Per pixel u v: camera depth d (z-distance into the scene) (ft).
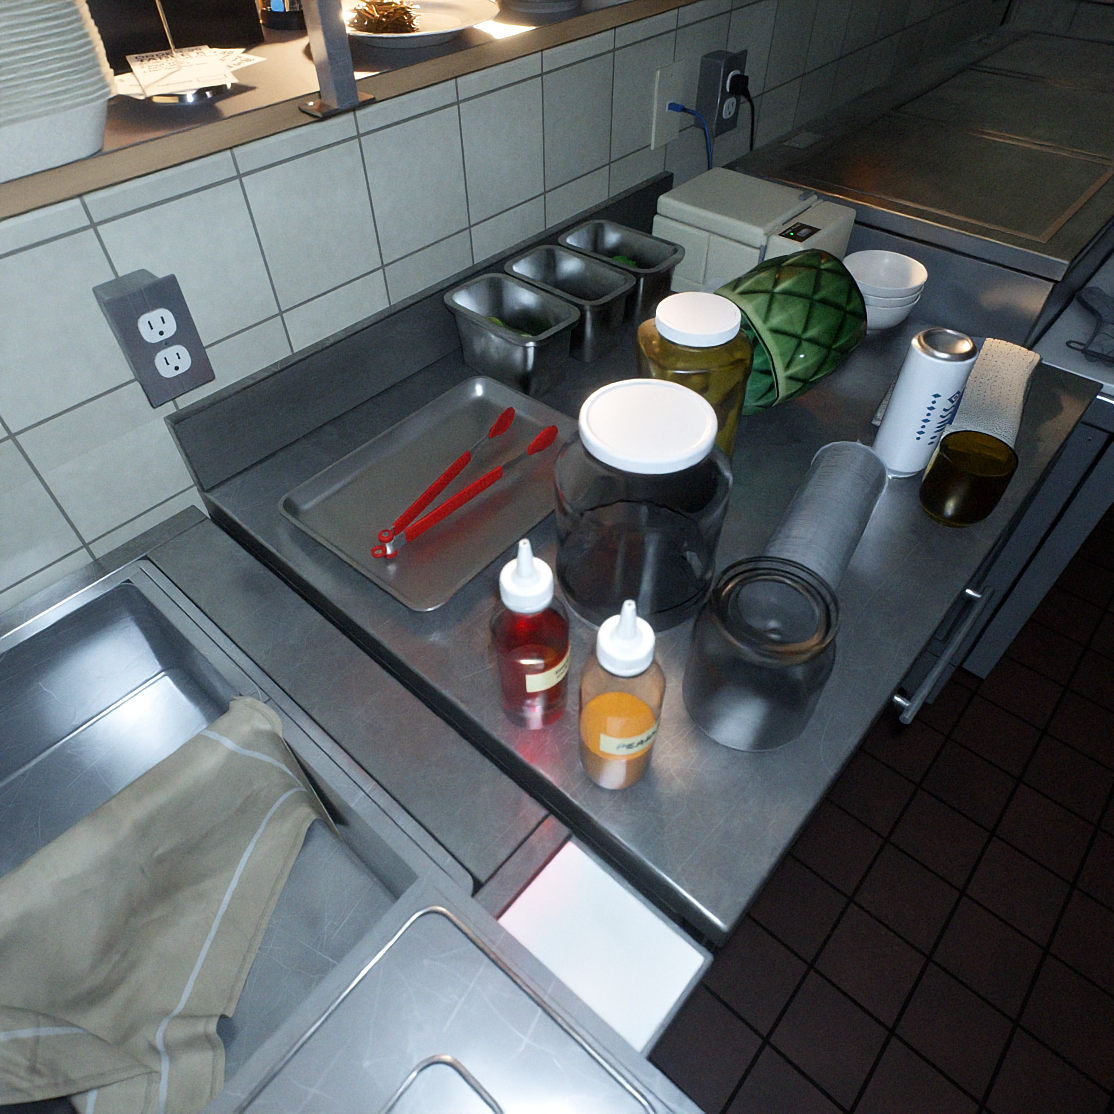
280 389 2.912
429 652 2.361
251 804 2.385
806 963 4.415
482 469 2.952
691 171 4.406
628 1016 1.711
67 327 2.308
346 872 2.428
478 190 3.267
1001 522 2.728
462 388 3.218
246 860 2.434
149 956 2.242
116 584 2.643
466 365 3.463
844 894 4.677
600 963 1.786
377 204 2.921
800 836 4.929
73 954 2.026
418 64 2.511
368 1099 1.592
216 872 2.373
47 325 2.264
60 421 2.426
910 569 2.577
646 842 1.943
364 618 2.456
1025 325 3.430
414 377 3.401
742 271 3.547
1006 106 4.561
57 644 2.577
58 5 1.691
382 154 2.832
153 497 2.808
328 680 2.371
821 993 4.307
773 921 4.574
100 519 2.692
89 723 2.807
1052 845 4.872
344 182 2.770
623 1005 1.726
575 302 3.196
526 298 3.304
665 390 2.123
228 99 2.244
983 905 4.624
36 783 2.650
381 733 2.241
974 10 6.396
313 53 2.079
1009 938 4.495
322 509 2.806
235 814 2.345
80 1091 1.825
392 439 3.017
